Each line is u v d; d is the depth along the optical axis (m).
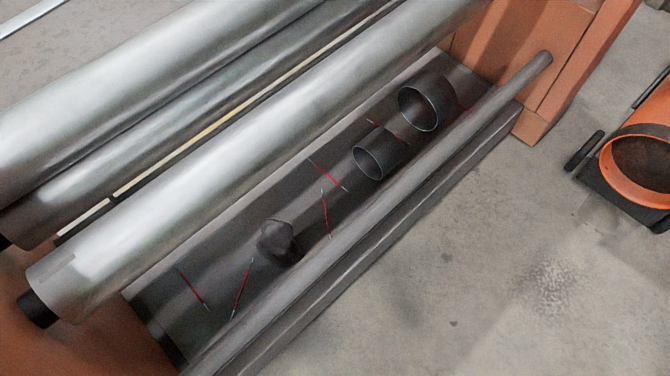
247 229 1.333
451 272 1.489
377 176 1.401
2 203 0.568
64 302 0.567
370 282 1.474
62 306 0.566
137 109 0.622
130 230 0.600
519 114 1.594
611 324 1.406
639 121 1.198
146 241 0.607
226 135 0.673
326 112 0.720
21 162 0.554
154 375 0.905
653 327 1.401
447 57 1.681
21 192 0.579
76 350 0.634
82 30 0.773
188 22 0.635
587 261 1.505
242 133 0.671
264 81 0.783
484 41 1.517
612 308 1.430
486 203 1.611
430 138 1.487
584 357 1.360
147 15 0.791
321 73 0.728
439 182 1.424
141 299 1.234
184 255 1.310
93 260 0.581
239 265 1.279
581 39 1.260
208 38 0.644
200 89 0.719
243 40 0.682
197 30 0.637
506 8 1.374
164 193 0.623
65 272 0.570
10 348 0.474
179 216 0.625
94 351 0.697
